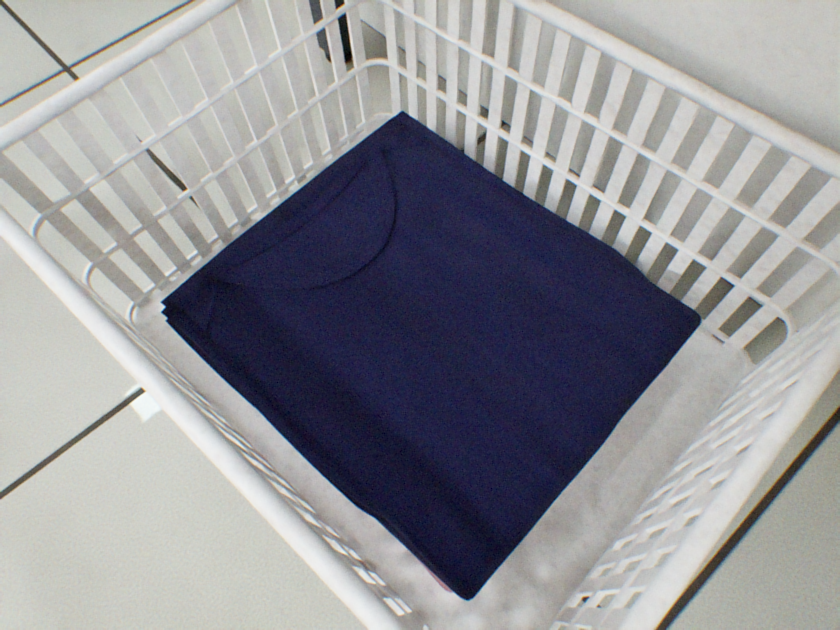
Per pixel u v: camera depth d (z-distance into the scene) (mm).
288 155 610
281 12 520
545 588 458
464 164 567
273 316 500
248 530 489
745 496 293
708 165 446
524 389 459
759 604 453
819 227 472
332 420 459
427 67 584
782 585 458
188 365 551
